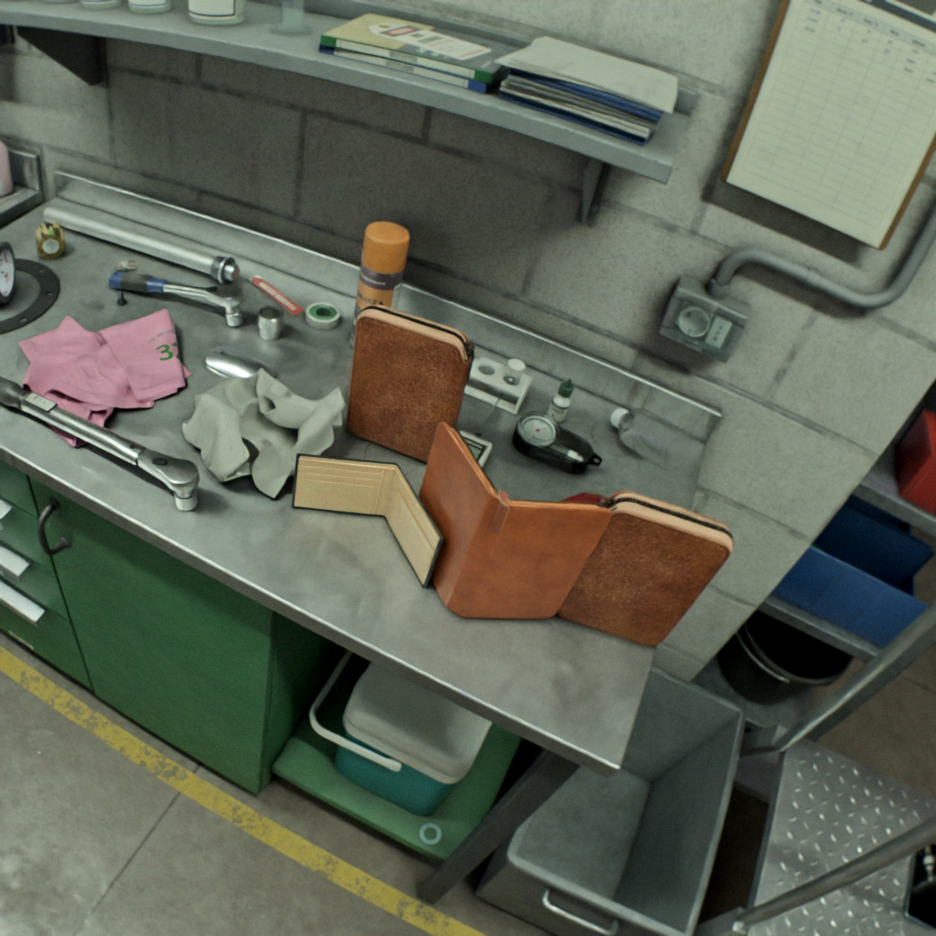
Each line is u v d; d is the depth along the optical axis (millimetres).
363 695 1240
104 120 1319
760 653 1484
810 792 1087
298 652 1207
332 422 991
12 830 1485
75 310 1222
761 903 964
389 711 1221
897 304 797
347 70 808
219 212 1328
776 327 920
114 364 1113
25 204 1497
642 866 1359
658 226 934
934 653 1835
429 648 829
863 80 647
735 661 1601
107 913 1383
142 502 953
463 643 835
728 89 769
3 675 1736
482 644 835
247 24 917
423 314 1223
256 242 1309
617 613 818
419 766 1225
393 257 1049
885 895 949
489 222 1072
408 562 909
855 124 682
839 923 927
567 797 1552
